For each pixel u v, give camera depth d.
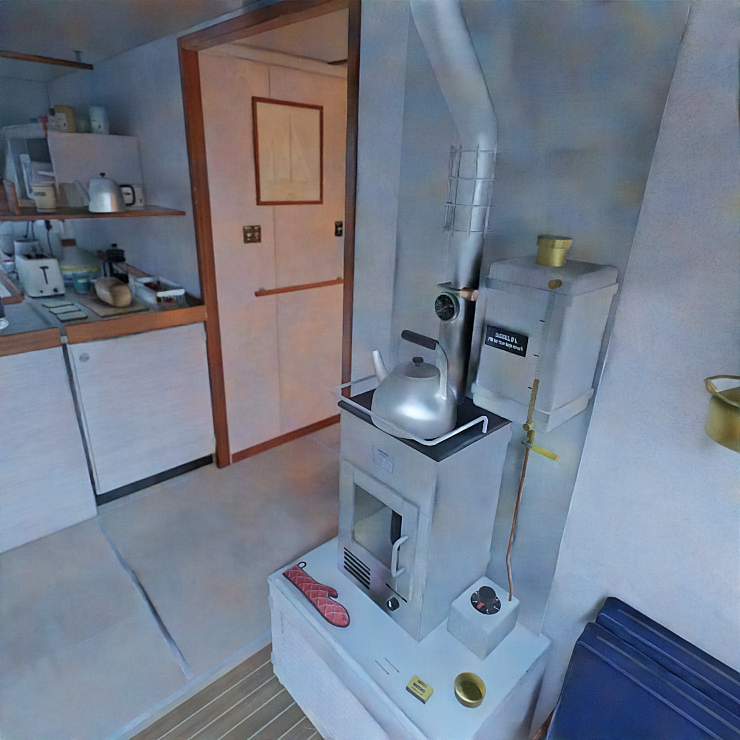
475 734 1.050
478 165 0.949
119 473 2.324
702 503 0.922
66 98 3.220
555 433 1.095
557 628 1.242
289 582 1.402
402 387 0.997
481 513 1.155
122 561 2.058
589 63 0.874
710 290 0.835
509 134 1.014
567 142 0.933
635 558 1.045
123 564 2.043
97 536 2.189
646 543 1.020
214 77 2.072
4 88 3.337
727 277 0.813
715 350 0.850
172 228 2.440
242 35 1.700
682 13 0.762
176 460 2.512
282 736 1.457
